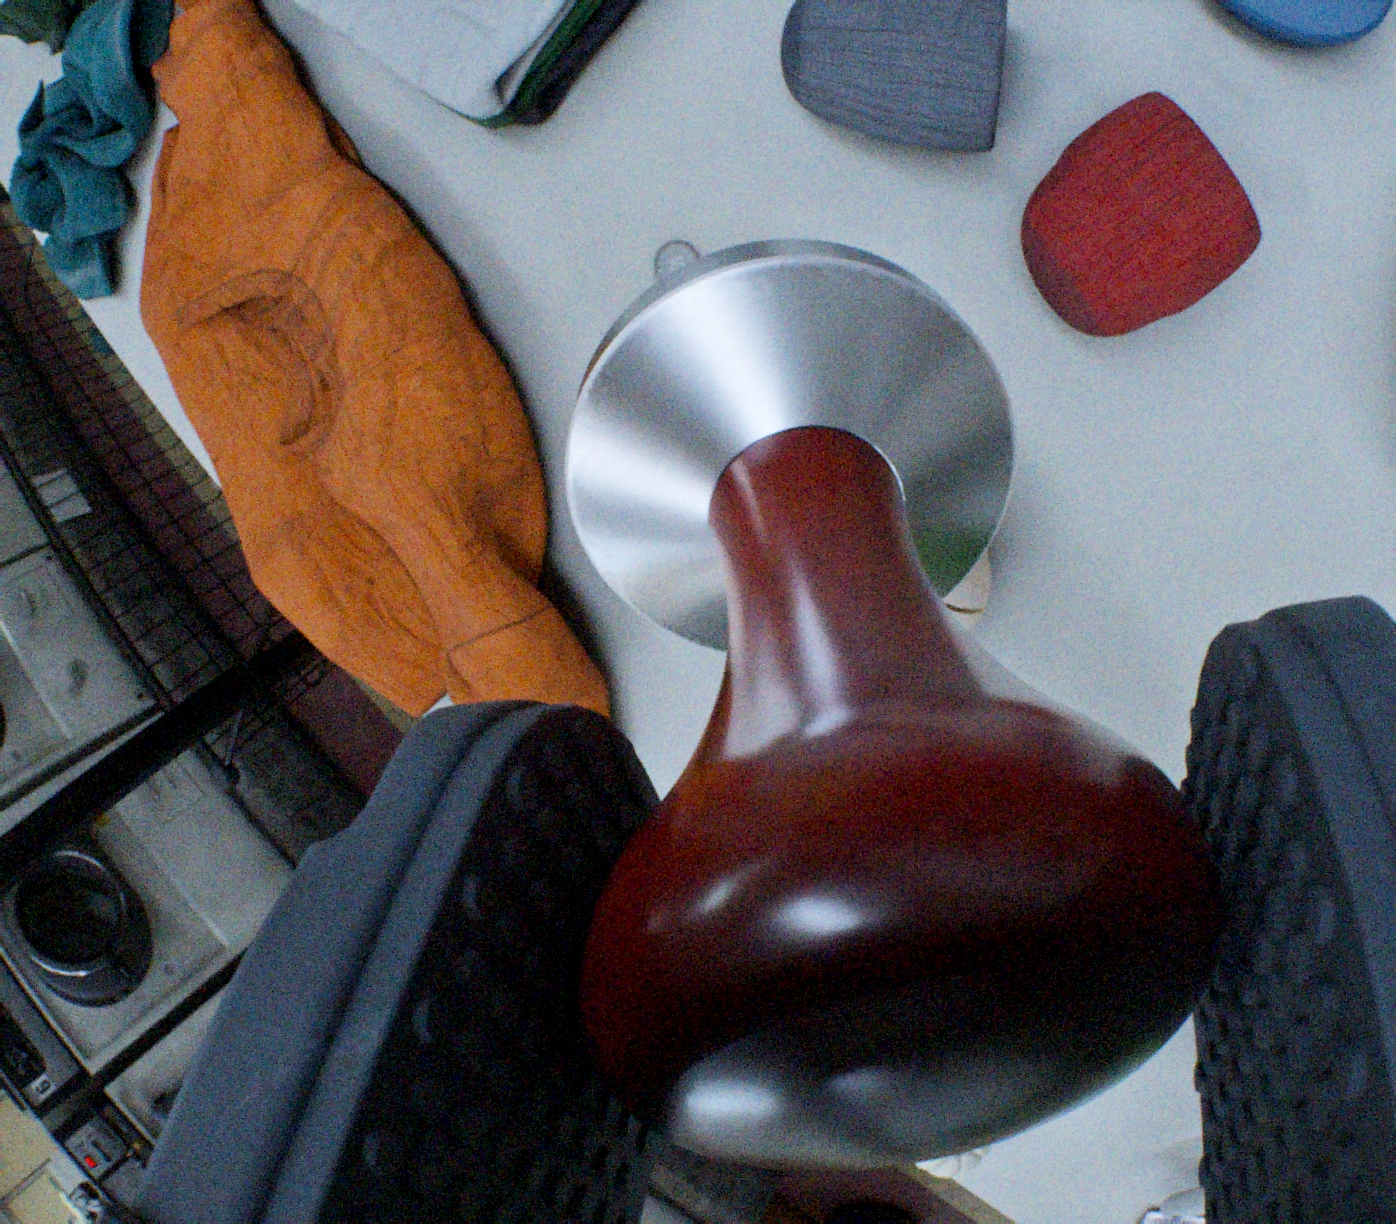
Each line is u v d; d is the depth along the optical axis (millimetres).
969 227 327
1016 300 330
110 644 2107
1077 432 340
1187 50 250
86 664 2020
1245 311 285
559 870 58
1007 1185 534
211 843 1958
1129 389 322
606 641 495
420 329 410
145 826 1867
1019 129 299
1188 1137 445
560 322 430
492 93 342
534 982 52
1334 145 236
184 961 1725
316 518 499
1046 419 344
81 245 584
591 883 62
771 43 327
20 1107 1242
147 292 482
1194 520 329
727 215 371
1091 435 338
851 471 90
